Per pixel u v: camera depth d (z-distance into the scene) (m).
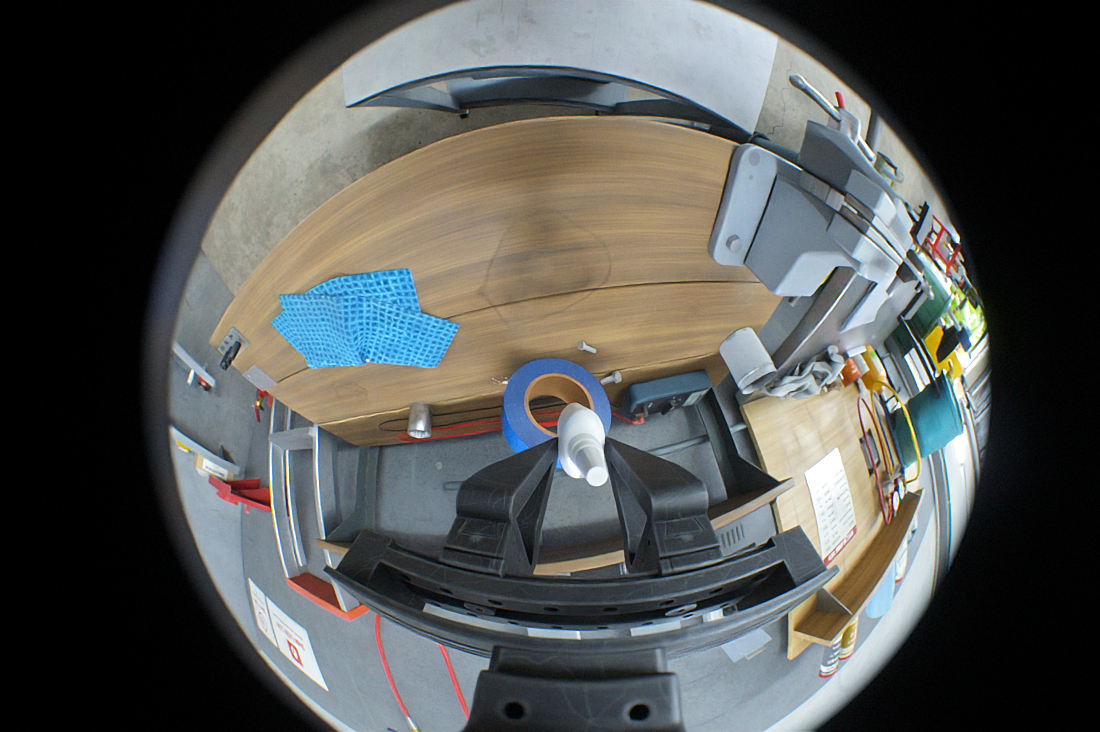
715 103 0.111
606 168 0.128
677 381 0.406
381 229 0.128
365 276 0.153
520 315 0.243
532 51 0.074
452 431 0.466
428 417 0.349
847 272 0.164
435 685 0.206
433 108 0.221
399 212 0.123
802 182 0.087
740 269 0.217
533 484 0.088
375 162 0.438
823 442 0.417
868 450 0.318
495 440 0.552
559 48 0.073
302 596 0.250
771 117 0.327
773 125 0.359
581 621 0.052
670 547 0.053
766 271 0.162
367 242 0.131
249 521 0.324
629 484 0.086
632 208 0.157
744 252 0.181
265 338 0.146
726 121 0.133
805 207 0.091
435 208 0.131
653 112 0.249
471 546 0.056
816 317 0.253
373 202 0.107
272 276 0.102
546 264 0.195
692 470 0.481
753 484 0.356
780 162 0.090
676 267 0.213
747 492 0.367
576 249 0.187
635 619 0.050
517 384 0.278
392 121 0.336
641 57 0.078
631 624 0.050
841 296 0.190
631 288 0.234
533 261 0.191
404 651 0.254
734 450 0.426
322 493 0.332
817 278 0.136
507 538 0.059
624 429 0.546
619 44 0.066
